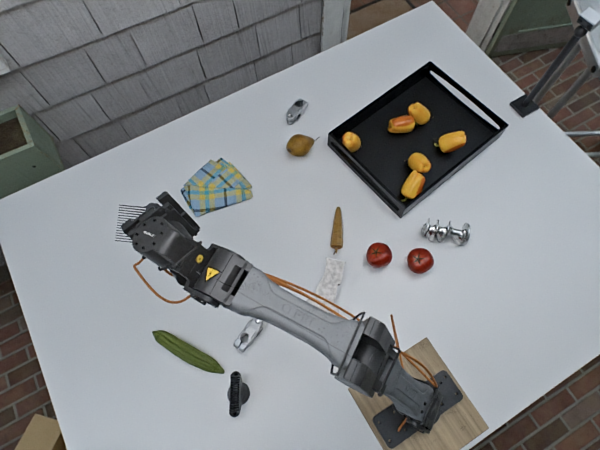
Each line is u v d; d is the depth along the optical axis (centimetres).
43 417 156.9
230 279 57.3
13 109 120.5
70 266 104.3
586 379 173.7
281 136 119.0
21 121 118.9
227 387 93.1
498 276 102.7
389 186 111.6
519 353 95.7
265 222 108.6
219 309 99.9
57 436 157.1
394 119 114.5
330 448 88.4
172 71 141.1
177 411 91.3
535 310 99.4
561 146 117.1
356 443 88.7
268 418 90.7
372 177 106.9
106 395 92.7
